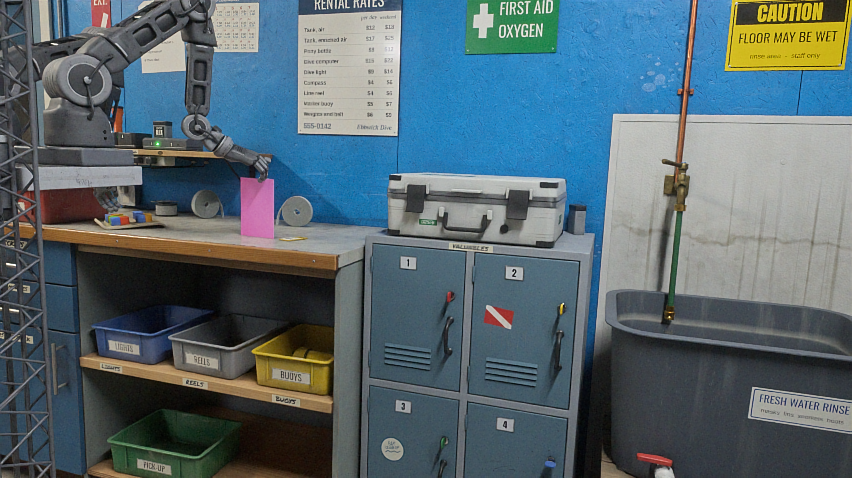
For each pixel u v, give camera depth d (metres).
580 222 1.801
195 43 1.510
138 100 2.376
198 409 2.393
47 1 2.440
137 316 2.031
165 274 2.196
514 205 1.488
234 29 2.193
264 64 2.173
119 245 1.710
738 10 1.666
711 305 1.673
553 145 1.878
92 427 1.930
